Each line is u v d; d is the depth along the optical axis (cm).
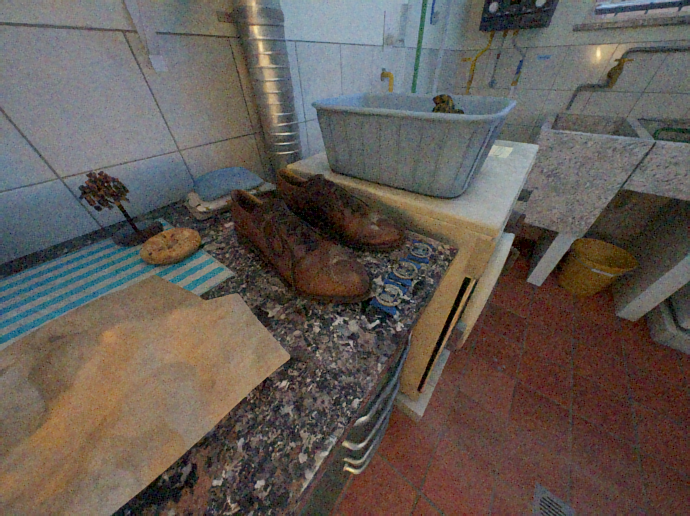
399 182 48.4
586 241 146.5
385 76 99.6
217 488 17.8
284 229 33.2
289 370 24.6
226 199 50.3
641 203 142.0
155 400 21.4
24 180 38.3
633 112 126.4
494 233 38.6
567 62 131.4
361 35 83.1
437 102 44.8
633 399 100.2
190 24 47.0
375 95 64.1
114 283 35.1
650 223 140.5
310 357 25.7
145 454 18.9
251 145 66.4
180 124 51.8
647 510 75.8
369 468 84.9
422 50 118.1
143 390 21.8
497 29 131.8
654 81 117.5
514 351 117.8
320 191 41.3
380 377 25.0
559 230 125.1
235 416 21.5
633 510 75.7
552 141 108.8
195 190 53.8
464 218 40.6
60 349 23.7
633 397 100.8
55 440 20.1
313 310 30.6
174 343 25.5
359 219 40.1
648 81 118.6
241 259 38.9
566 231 123.5
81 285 34.9
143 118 46.7
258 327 27.6
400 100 61.6
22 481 18.2
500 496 78.7
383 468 84.8
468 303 62.1
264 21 48.6
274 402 22.3
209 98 54.2
